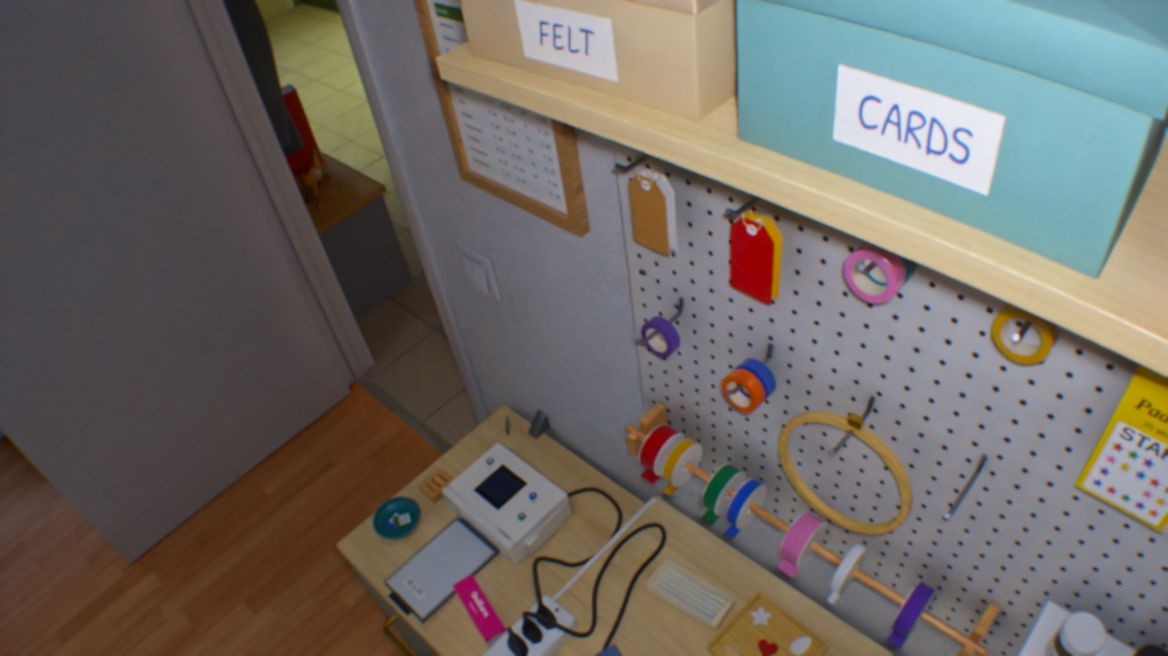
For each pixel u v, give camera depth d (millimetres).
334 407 2549
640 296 922
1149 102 275
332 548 2157
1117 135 297
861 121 392
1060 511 640
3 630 2028
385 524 1355
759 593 1123
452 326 1491
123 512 2081
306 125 2712
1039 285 350
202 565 2153
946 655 978
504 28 551
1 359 1641
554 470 1408
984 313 584
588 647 1112
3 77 1393
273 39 5152
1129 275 345
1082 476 547
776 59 407
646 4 445
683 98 479
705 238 775
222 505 2305
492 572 1273
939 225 387
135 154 1707
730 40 472
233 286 2072
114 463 1999
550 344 1265
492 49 575
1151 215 375
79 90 1538
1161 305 329
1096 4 290
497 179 1049
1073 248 345
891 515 825
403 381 2598
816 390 793
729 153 454
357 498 2274
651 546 1220
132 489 2077
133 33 1574
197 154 1830
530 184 998
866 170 410
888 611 1018
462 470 1431
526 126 925
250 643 1962
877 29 353
